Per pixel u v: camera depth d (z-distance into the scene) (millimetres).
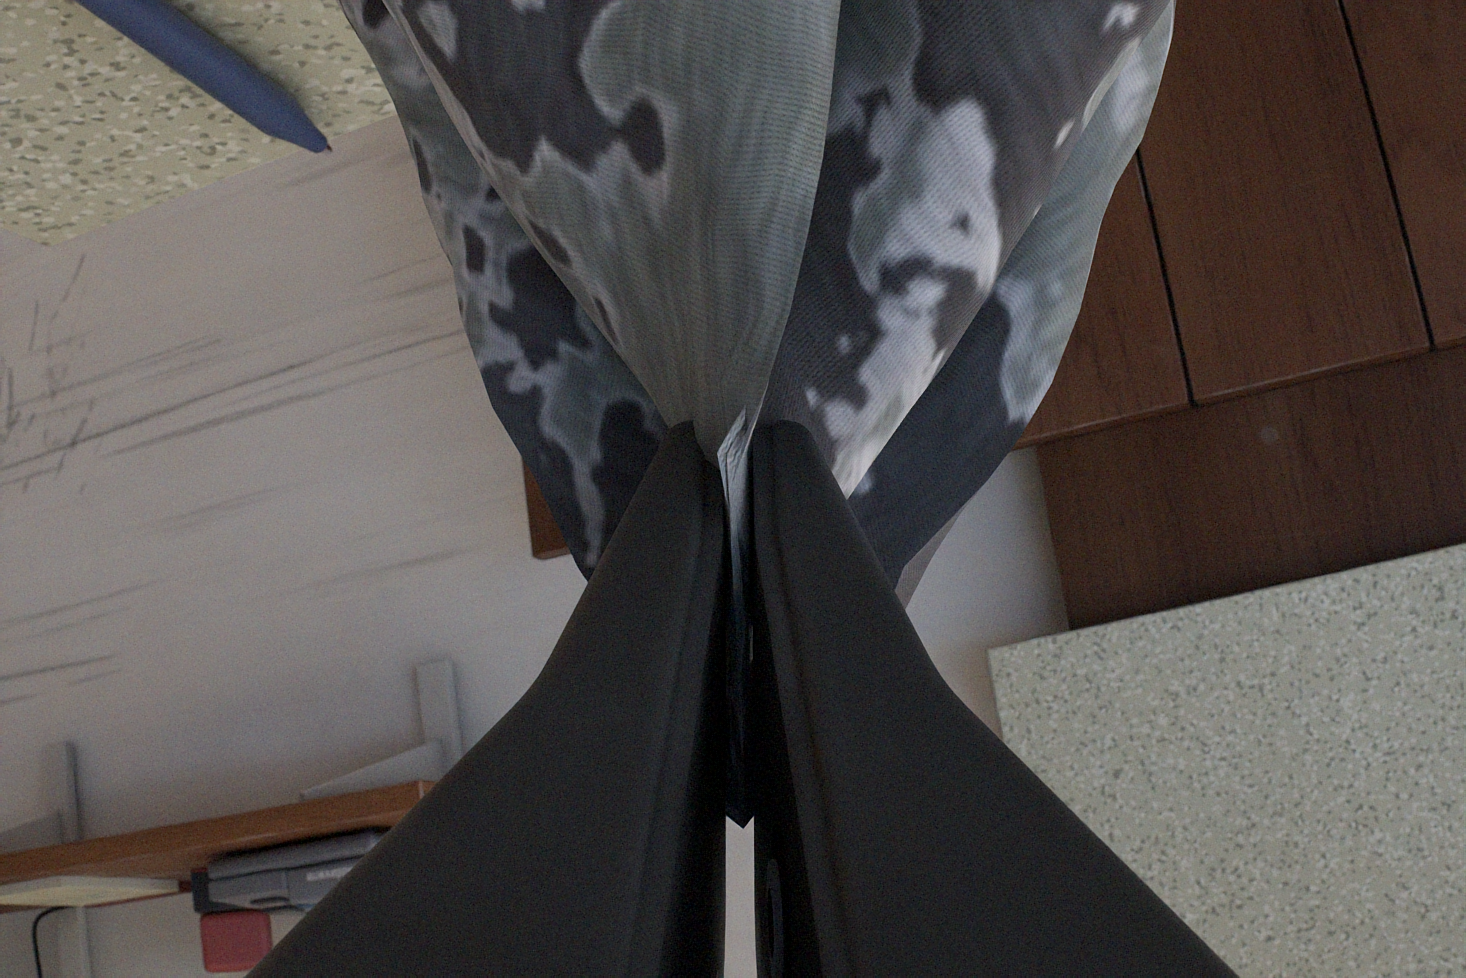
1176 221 1116
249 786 1412
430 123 125
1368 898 1017
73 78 369
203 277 1525
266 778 1408
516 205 110
